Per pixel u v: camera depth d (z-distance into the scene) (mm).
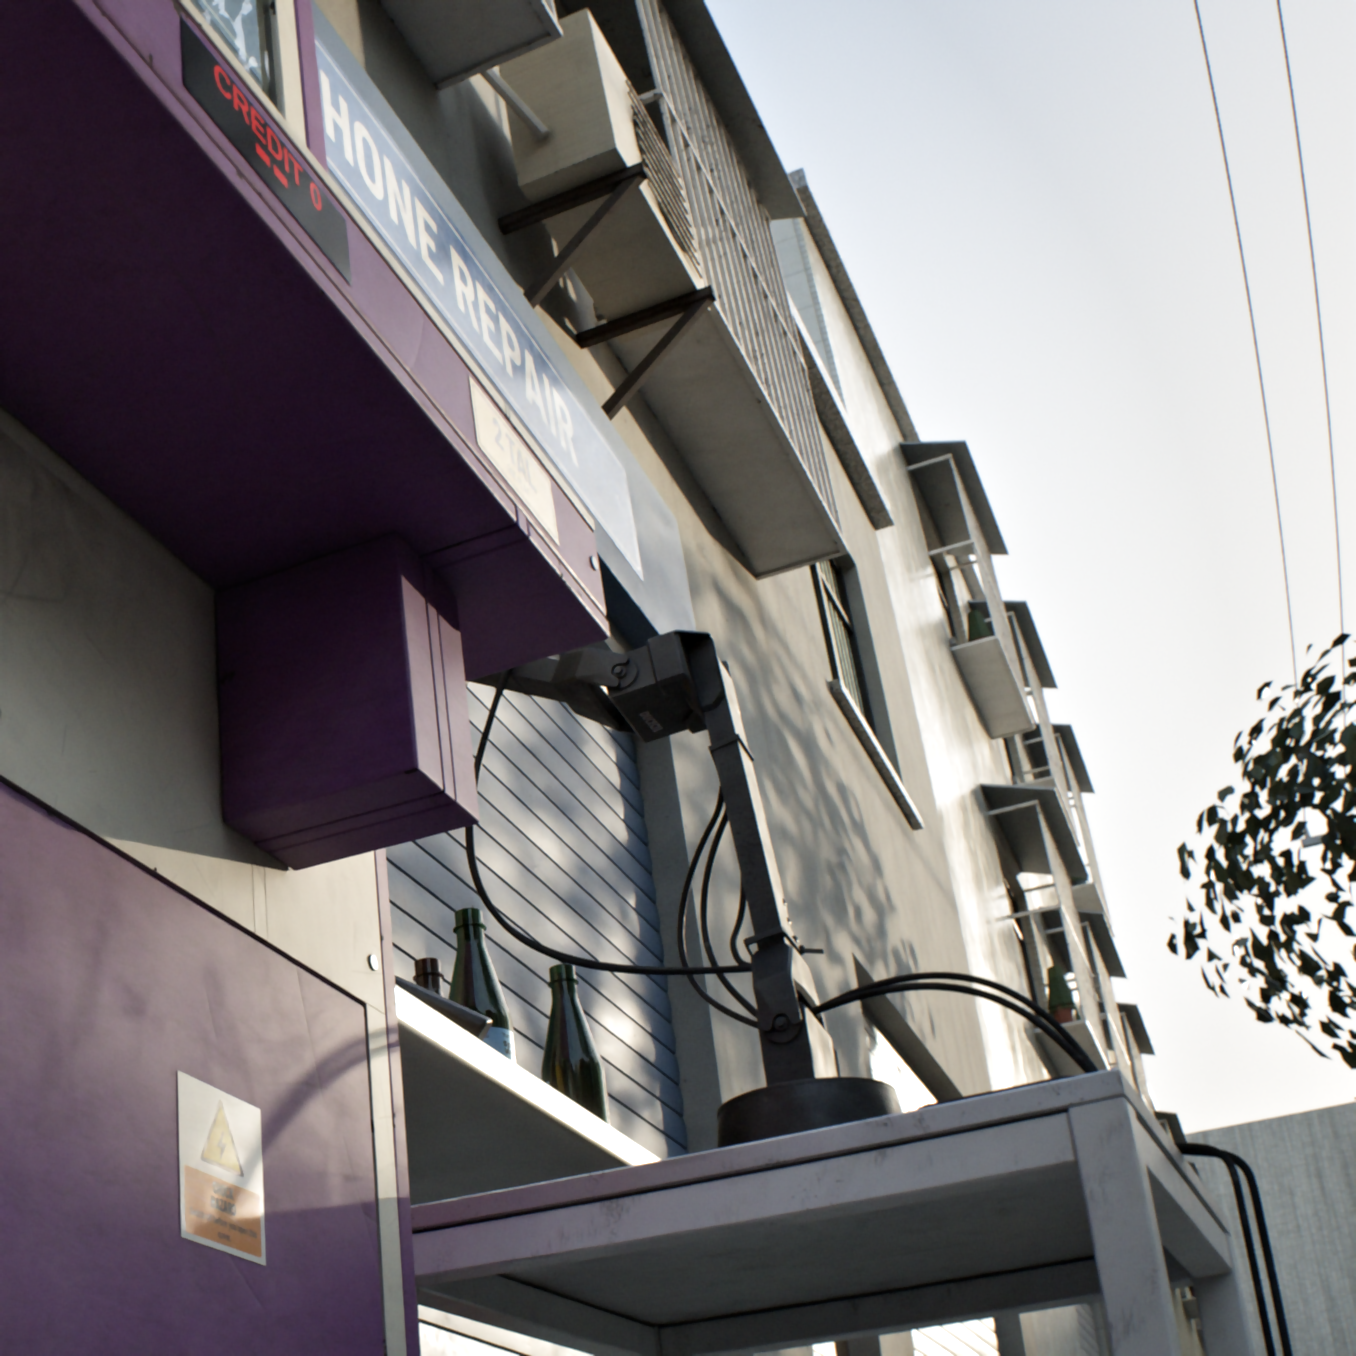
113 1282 705
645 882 4982
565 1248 1094
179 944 812
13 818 726
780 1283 1342
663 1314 1441
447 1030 1393
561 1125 1569
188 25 677
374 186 3845
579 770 4714
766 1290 1365
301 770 857
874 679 9579
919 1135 987
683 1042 4850
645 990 4738
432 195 4206
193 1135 781
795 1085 1215
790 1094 1215
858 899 7266
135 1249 723
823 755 7365
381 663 853
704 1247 1222
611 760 5000
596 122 4855
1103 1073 937
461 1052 1406
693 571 6047
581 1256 1101
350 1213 887
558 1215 1104
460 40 4727
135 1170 737
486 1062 1445
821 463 6885
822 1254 1254
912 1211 1146
